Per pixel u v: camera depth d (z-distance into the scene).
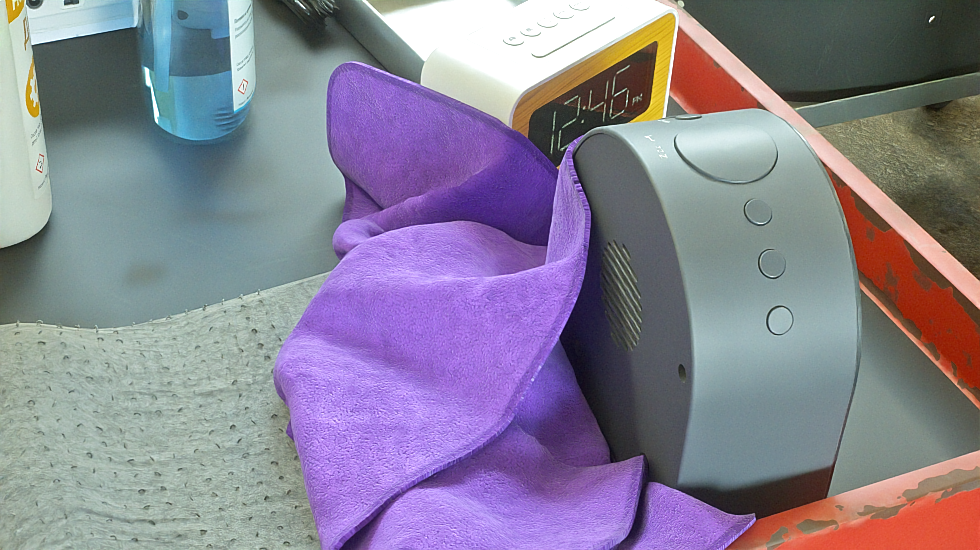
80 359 0.588
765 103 0.744
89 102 0.782
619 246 0.555
